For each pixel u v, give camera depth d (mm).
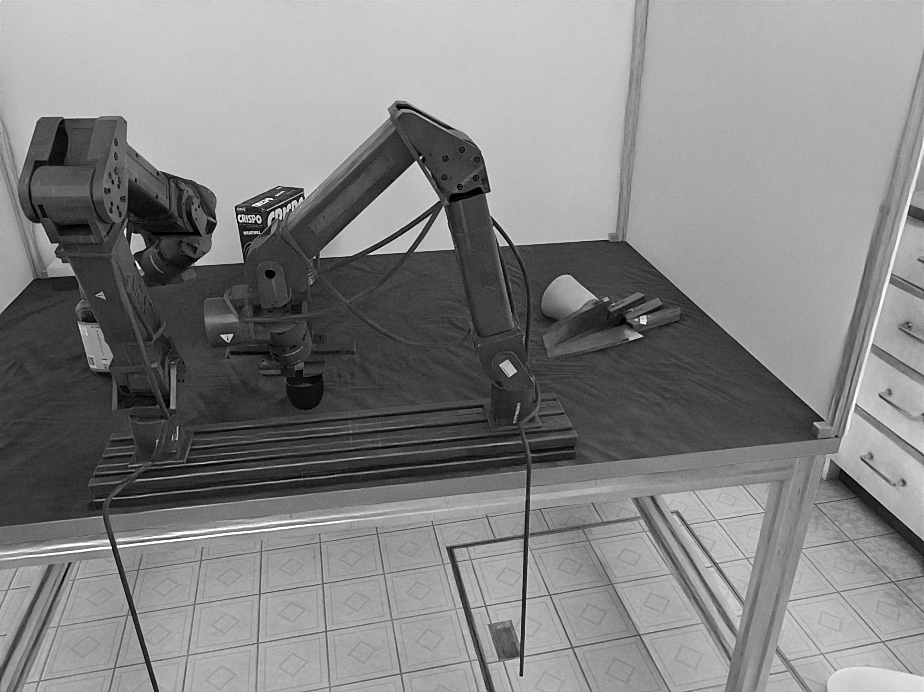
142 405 948
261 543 1931
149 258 1092
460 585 1798
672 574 1815
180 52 1520
